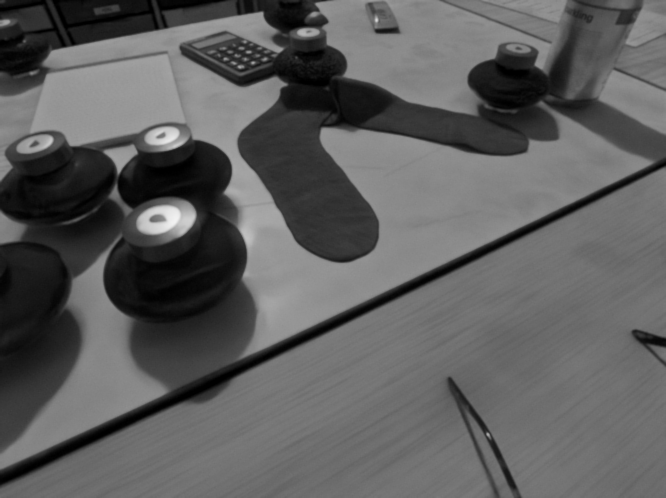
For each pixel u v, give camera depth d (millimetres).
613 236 281
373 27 584
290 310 239
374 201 309
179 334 228
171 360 216
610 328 228
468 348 220
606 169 338
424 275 258
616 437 186
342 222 289
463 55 516
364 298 245
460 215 297
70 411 196
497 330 228
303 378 209
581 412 195
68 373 211
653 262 263
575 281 253
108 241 280
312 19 490
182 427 191
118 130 372
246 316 236
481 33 576
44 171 258
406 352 219
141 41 563
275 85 454
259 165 338
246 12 1781
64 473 176
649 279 253
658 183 324
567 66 385
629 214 297
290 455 183
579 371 210
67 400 200
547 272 258
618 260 265
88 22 1719
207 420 194
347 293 247
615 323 230
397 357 217
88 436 190
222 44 516
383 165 342
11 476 179
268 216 298
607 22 346
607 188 322
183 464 180
